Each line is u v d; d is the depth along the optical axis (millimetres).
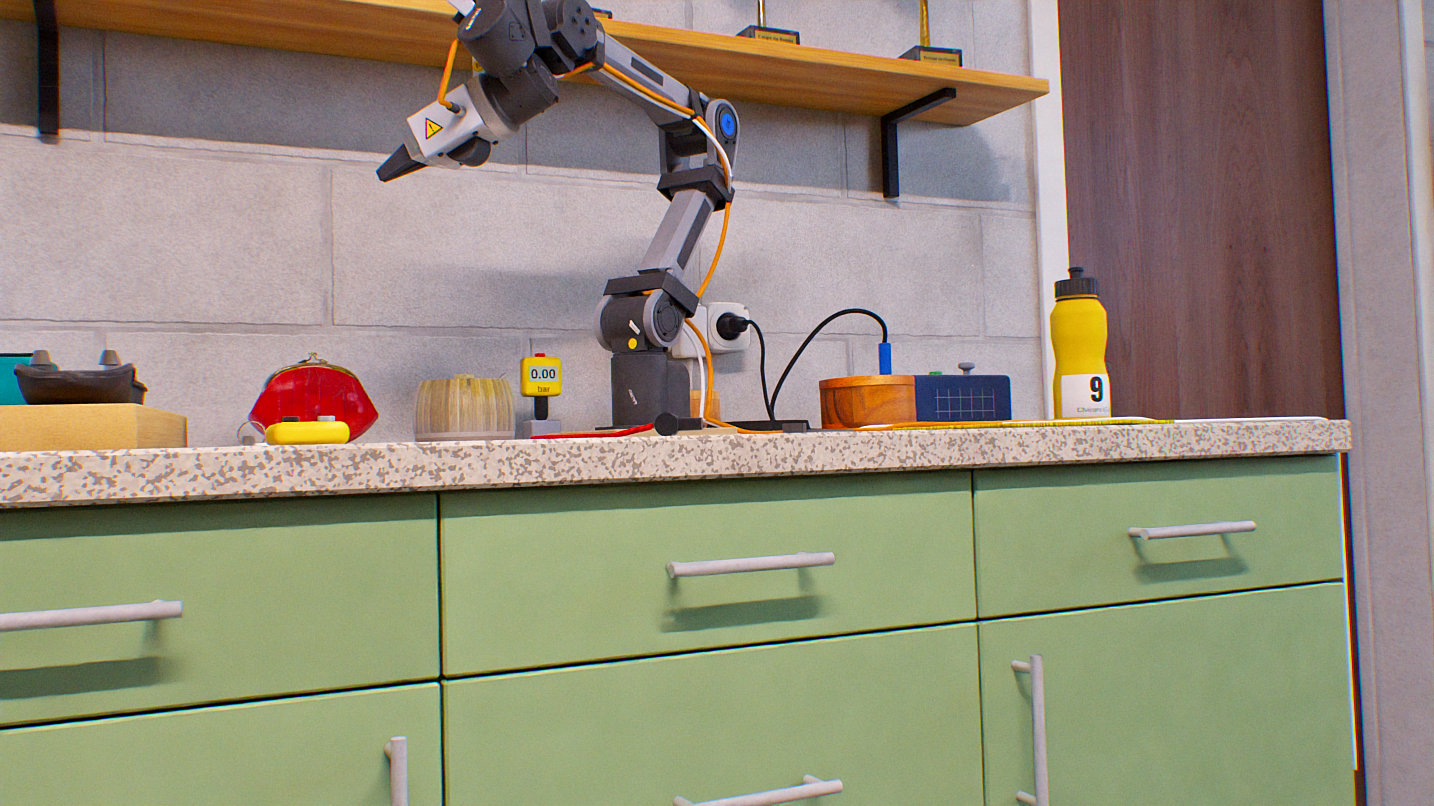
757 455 1079
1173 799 1298
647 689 1042
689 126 1470
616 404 1370
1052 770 1229
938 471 1190
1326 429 1408
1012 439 1205
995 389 1703
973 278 1979
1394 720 2504
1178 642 1314
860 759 1131
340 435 1008
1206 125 2457
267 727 907
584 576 1023
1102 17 2349
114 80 1437
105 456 852
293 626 919
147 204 1445
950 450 1172
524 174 1653
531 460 988
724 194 1485
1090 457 1249
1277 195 2537
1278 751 1372
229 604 901
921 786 1159
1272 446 1367
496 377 1620
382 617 949
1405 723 2483
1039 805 1177
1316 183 2593
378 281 1559
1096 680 1261
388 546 954
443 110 1252
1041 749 1178
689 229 1449
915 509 1174
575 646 1016
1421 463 2450
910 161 1937
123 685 867
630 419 1358
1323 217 2596
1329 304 2589
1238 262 2475
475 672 979
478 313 1614
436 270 1593
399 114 1583
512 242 1640
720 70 1654
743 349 1742
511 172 1645
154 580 880
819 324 1721
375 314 1555
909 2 1954
